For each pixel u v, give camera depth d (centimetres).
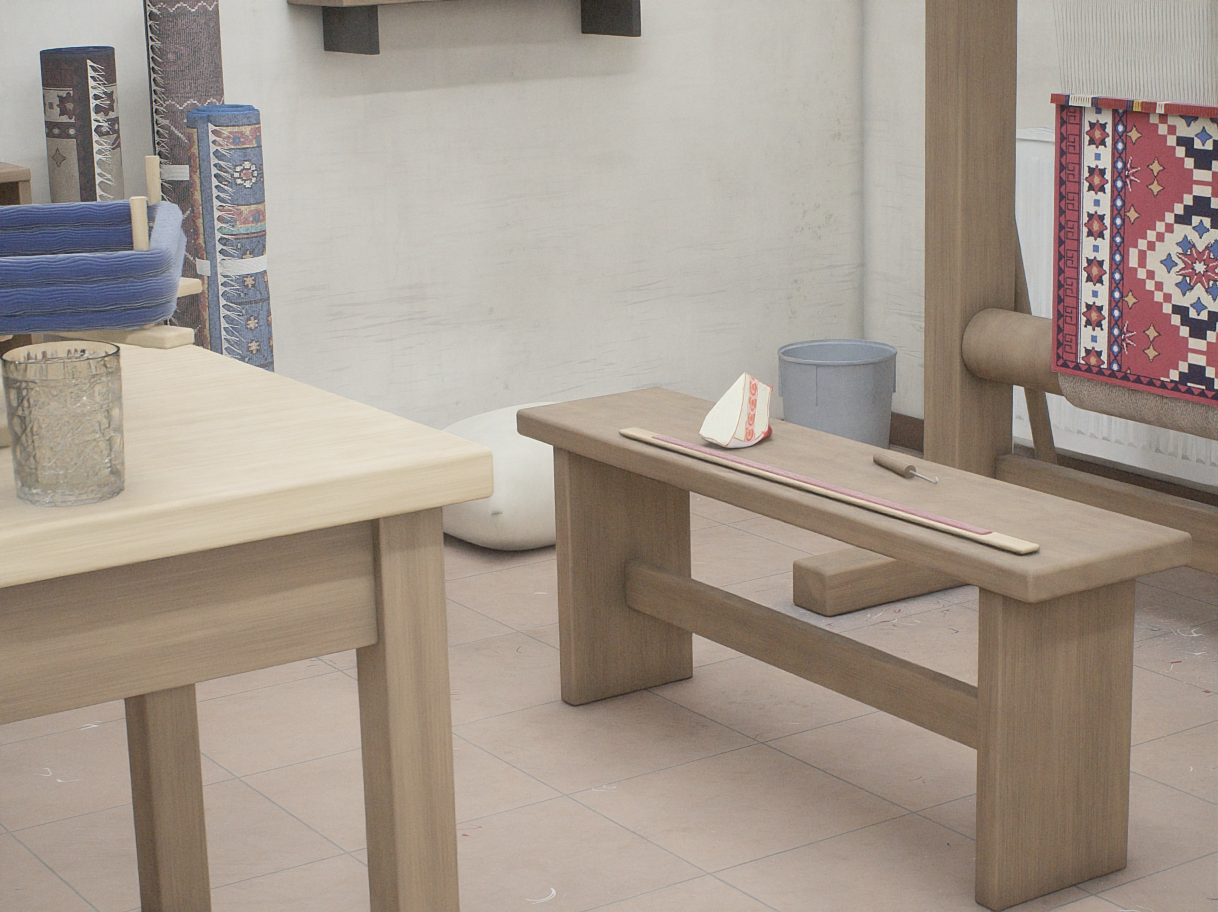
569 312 475.8
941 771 326.4
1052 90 459.6
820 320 511.8
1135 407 368.4
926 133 399.4
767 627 327.7
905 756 332.4
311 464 176.5
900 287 506.5
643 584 352.5
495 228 462.8
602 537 353.1
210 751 341.4
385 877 188.3
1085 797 286.0
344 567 180.0
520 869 297.7
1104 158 362.8
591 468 349.8
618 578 356.1
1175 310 355.3
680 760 333.3
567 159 469.0
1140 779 321.4
